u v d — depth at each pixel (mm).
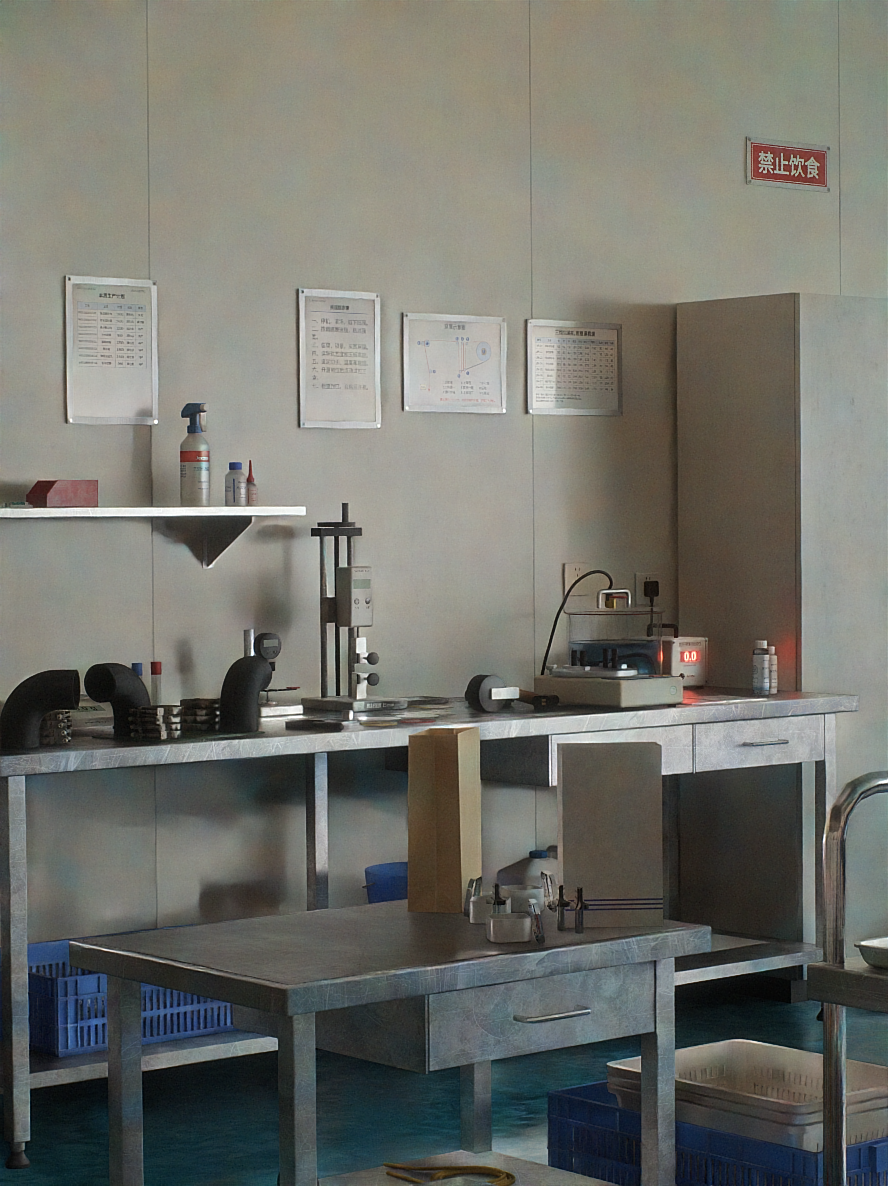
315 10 6456
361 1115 5681
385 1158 5298
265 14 6364
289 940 4036
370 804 6602
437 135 6700
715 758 6417
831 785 6675
